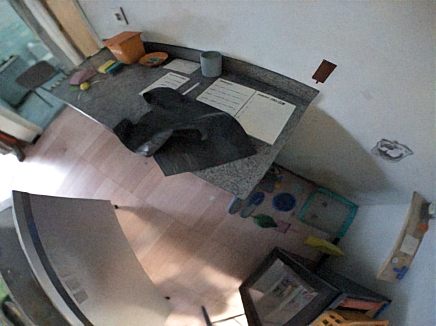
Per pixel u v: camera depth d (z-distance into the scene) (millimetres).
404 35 147
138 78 595
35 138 1452
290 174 1388
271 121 516
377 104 391
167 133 444
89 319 323
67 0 491
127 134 483
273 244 1210
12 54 1041
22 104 1745
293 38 346
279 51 418
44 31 645
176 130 446
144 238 1217
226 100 541
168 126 473
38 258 358
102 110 546
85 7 379
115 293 599
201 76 590
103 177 1370
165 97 527
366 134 540
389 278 413
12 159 1422
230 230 1249
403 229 495
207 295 1061
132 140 501
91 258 650
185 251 1192
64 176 1366
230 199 1325
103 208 1041
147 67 617
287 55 420
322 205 1254
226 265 1157
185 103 537
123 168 1397
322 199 1269
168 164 489
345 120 549
